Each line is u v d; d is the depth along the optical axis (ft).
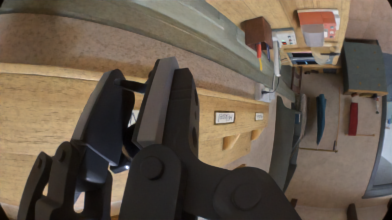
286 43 1.848
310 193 6.318
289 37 1.634
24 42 0.398
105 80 0.195
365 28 2.899
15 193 0.275
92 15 0.678
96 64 0.794
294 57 2.463
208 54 1.474
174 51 1.237
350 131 5.026
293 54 2.276
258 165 2.872
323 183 5.899
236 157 2.013
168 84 0.168
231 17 1.625
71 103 0.491
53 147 0.422
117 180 0.862
